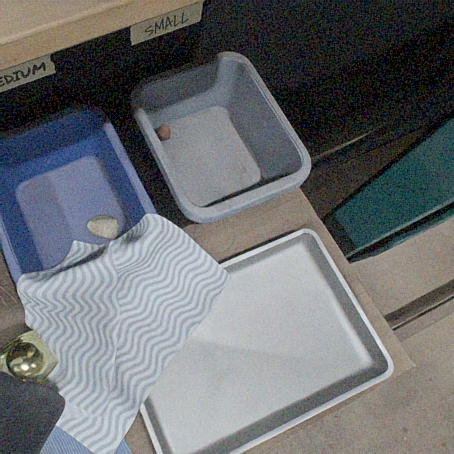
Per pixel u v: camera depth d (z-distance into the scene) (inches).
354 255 38.94
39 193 25.45
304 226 25.12
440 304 50.06
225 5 23.98
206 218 20.69
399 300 55.44
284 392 21.74
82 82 24.42
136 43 23.46
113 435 20.79
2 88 21.98
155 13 9.96
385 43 38.20
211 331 22.77
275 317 23.09
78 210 25.10
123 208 25.17
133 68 25.35
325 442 49.31
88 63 23.23
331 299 23.50
